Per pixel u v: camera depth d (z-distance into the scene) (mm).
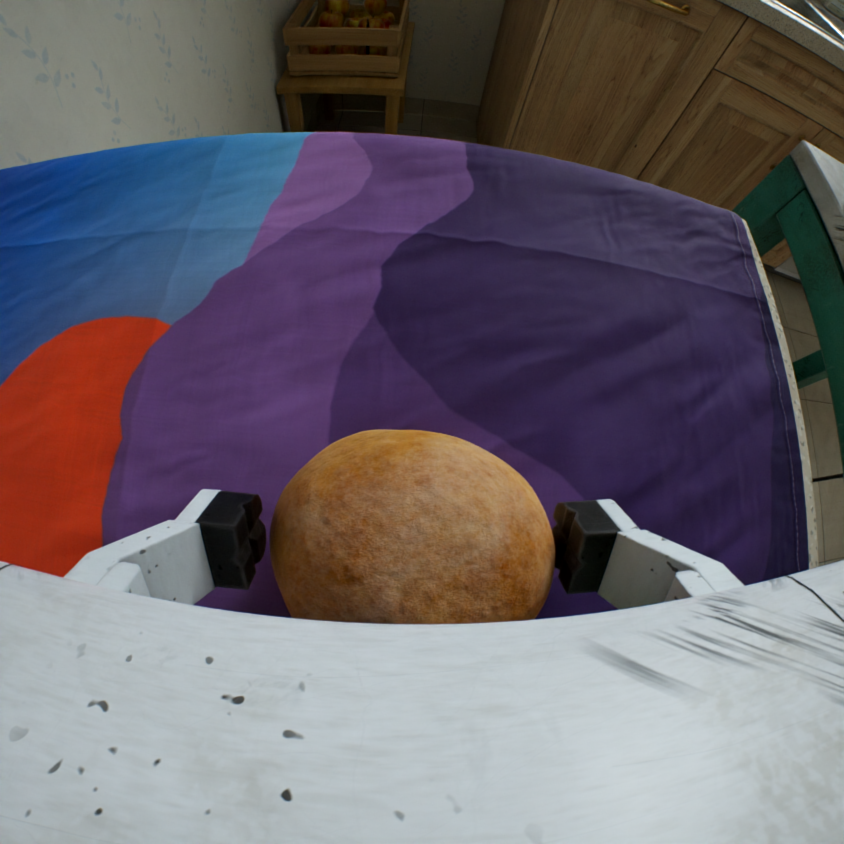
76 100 287
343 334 138
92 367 125
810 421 1227
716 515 134
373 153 163
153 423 123
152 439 121
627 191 173
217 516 78
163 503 116
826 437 1219
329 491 80
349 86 848
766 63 571
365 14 877
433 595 71
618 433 138
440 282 148
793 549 134
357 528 75
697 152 873
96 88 308
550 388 141
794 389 158
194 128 548
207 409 126
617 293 156
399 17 926
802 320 1373
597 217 167
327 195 155
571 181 170
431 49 1119
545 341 146
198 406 126
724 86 659
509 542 78
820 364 432
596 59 682
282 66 860
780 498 140
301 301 140
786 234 209
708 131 798
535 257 156
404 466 82
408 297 145
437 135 1382
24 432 115
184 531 71
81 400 122
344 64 818
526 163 169
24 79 218
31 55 215
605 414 140
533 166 169
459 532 75
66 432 118
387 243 151
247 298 139
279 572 82
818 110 627
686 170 945
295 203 153
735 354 157
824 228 177
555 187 168
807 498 142
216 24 500
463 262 152
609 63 685
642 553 75
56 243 138
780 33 499
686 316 158
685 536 131
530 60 713
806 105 628
